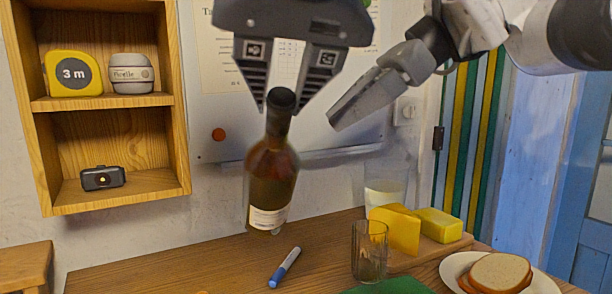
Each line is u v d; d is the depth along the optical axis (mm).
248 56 313
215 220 798
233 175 793
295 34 294
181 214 757
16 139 588
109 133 640
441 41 400
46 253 596
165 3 502
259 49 308
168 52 530
